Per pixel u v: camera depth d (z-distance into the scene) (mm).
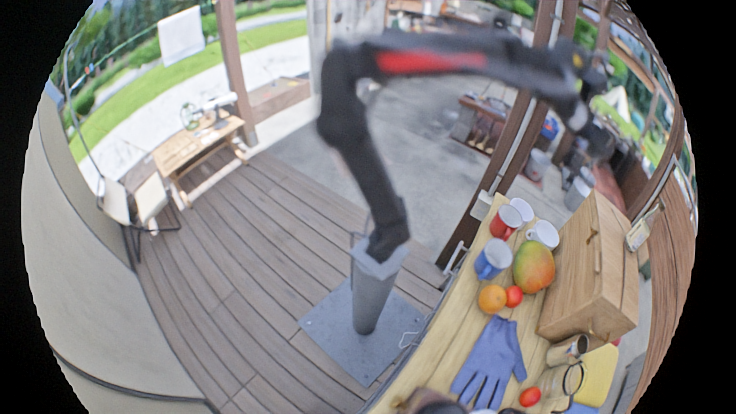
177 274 1239
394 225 422
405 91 3054
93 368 184
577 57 155
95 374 173
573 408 339
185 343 963
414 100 2866
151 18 17889
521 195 1828
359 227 1554
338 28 2420
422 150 2137
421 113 2628
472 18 3586
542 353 400
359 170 332
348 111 244
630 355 614
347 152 308
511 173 753
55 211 324
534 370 375
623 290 237
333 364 1013
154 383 489
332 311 1185
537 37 397
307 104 2689
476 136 2208
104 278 648
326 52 192
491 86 3772
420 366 420
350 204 1684
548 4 290
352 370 986
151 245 1350
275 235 1490
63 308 183
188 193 1705
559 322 362
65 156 527
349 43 213
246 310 1159
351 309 1197
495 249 565
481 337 442
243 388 870
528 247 510
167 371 667
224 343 1016
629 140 1996
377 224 436
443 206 1706
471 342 448
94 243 701
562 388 255
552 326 384
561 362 328
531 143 632
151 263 1255
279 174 1856
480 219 939
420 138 2267
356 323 972
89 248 614
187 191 1720
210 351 969
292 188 1759
